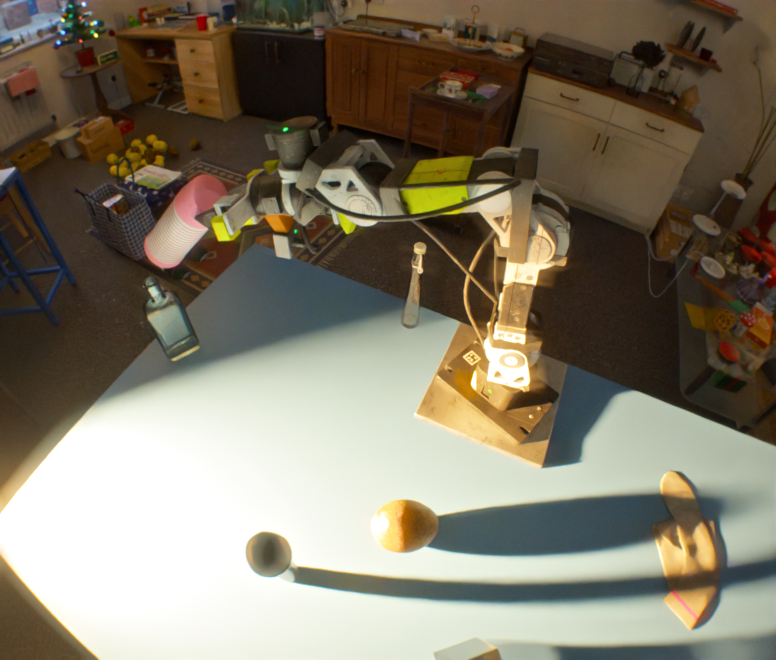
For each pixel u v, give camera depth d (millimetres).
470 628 464
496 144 2456
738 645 422
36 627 864
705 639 435
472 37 2325
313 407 671
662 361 1794
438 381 710
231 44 2786
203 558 493
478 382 674
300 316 798
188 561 487
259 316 789
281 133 443
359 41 2349
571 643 448
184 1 3041
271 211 511
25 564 432
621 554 532
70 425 1348
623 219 2502
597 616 472
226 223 480
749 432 1536
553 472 621
